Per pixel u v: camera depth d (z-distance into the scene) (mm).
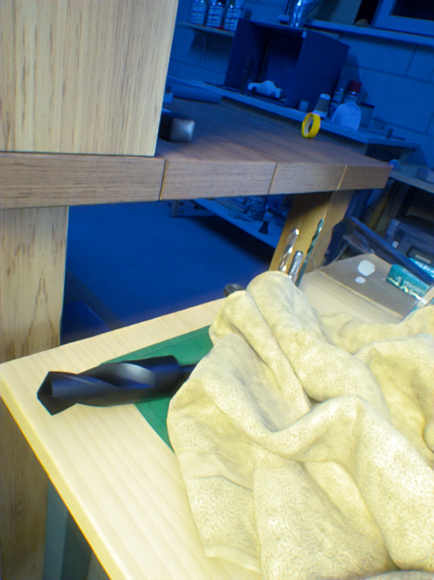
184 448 253
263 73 2524
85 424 272
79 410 281
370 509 224
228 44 2887
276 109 2036
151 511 232
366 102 2299
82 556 414
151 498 238
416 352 313
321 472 265
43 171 292
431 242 1696
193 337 381
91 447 258
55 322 408
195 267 2241
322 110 1936
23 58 250
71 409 280
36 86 263
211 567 214
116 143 321
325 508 234
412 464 201
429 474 196
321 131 1929
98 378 282
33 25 245
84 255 2070
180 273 2141
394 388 339
